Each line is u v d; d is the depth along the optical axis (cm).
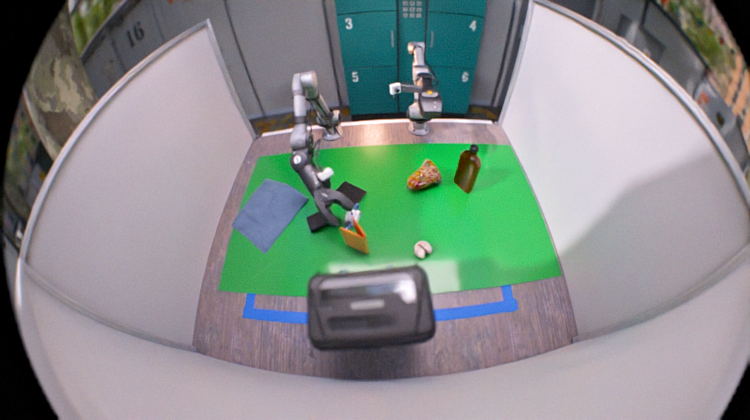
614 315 45.3
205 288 74.0
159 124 51.8
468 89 189.7
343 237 85.3
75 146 18.7
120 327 30.7
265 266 79.3
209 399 15.3
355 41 153.1
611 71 39.2
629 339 23.8
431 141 112.4
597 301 54.0
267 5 148.4
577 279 65.7
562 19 50.3
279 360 61.9
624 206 44.7
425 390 36.2
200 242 77.1
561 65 60.8
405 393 34.6
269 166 106.9
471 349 63.3
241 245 84.0
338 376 60.1
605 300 50.4
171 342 49.7
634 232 41.0
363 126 120.2
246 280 76.2
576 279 66.2
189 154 70.0
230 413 13.5
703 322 6.6
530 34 72.6
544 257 77.8
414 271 50.7
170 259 59.2
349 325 45.7
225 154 94.9
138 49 126.6
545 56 68.2
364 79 182.7
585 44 45.3
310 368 61.2
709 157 14.1
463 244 82.4
